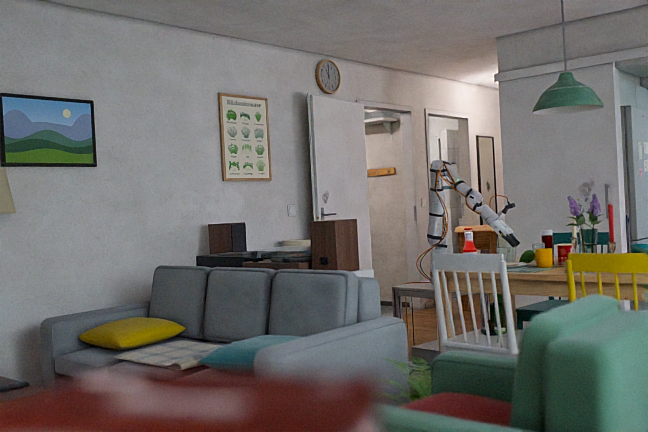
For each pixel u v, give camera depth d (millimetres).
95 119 4421
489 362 2261
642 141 6213
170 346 3531
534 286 3363
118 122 4546
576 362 1514
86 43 4391
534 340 1602
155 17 4660
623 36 5122
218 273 3723
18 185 4033
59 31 4256
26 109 4066
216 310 3668
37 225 4111
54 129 4192
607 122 5166
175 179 4874
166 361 3188
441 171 4068
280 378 419
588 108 3697
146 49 4728
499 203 8525
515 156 5658
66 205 4253
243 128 5351
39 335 4097
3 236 3958
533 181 5566
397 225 7415
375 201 7595
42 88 4162
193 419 344
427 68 6996
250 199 5405
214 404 369
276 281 3411
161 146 4794
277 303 3375
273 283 3455
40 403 389
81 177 4334
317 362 2704
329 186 5861
